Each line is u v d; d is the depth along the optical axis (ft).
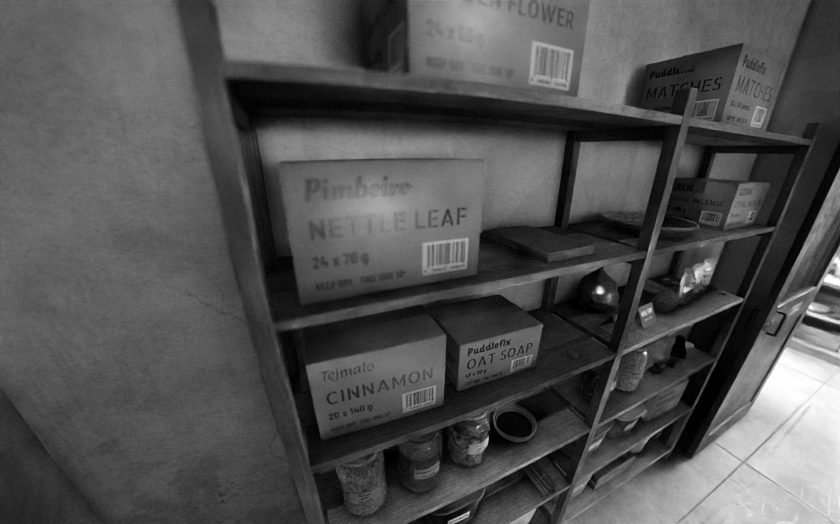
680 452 6.524
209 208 2.408
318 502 2.314
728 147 4.677
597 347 3.558
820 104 4.939
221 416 3.099
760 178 5.868
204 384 2.904
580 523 5.262
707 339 7.230
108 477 2.820
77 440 2.583
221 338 2.819
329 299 1.914
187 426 2.981
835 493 5.483
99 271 2.234
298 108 2.011
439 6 1.552
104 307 2.330
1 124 1.741
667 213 4.547
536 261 2.636
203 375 2.869
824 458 6.190
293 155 2.528
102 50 1.818
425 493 3.180
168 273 2.445
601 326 3.995
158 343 2.598
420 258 2.078
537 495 4.305
